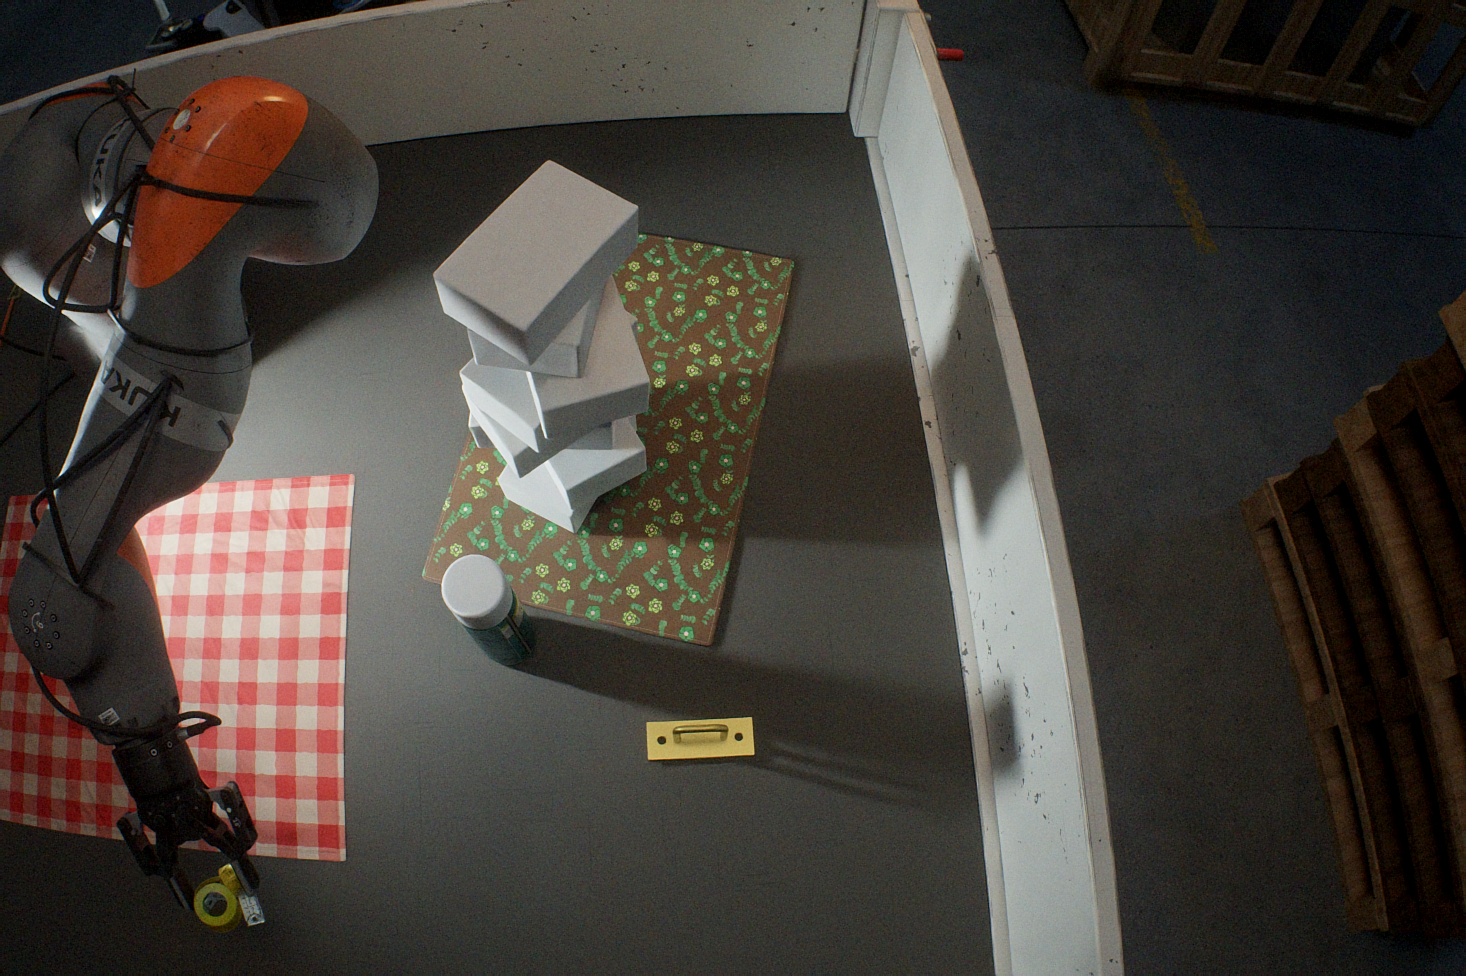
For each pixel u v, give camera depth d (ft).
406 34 3.722
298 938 2.885
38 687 3.181
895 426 3.773
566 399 2.620
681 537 3.551
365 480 3.621
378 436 3.700
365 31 3.663
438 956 2.901
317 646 3.339
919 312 3.923
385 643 3.360
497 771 3.188
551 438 2.923
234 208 2.049
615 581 3.476
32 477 3.574
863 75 4.067
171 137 1.953
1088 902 2.311
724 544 3.545
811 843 3.118
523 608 3.179
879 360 3.895
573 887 3.032
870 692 3.342
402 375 3.815
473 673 3.329
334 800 3.107
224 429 2.286
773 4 3.797
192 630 3.334
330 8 7.719
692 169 4.288
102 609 2.105
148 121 2.339
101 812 2.998
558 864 3.063
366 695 3.276
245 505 3.558
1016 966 2.858
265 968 2.823
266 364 3.828
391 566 3.482
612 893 3.029
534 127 4.390
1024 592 2.871
